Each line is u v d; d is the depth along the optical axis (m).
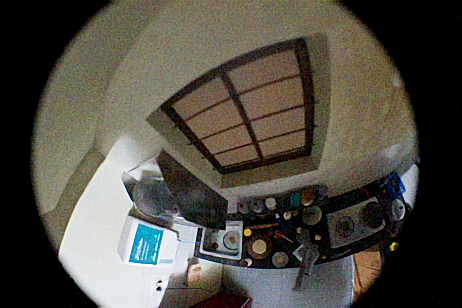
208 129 0.525
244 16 0.113
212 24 0.131
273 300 0.726
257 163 0.658
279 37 0.137
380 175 0.457
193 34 0.148
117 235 0.497
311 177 0.530
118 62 0.161
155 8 0.074
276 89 0.345
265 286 0.945
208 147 0.621
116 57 0.137
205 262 1.172
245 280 1.127
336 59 0.128
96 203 0.445
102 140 0.440
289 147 0.559
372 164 0.372
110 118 0.323
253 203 0.744
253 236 0.933
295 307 0.502
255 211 0.755
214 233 1.333
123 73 0.197
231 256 0.903
